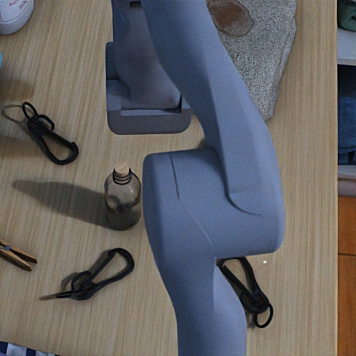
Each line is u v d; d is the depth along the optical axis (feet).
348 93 6.653
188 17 1.771
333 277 3.236
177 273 1.698
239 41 3.615
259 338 3.095
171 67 1.731
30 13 3.845
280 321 3.134
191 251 1.634
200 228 1.610
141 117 2.859
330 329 3.125
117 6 2.201
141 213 3.349
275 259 3.267
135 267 3.225
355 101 6.606
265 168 1.632
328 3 3.980
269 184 1.624
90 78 3.689
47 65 3.718
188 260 1.655
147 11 1.892
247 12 3.728
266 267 3.247
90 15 3.880
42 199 3.363
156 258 1.668
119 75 2.698
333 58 3.805
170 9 1.809
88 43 3.792
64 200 3.365
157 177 1.620
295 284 3.215
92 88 3.661
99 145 3.508
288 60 3.787
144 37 2.301
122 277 3.184
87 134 3.535
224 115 1.648
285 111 3.639
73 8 3.899
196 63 1.687
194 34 1.723
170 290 1.774
